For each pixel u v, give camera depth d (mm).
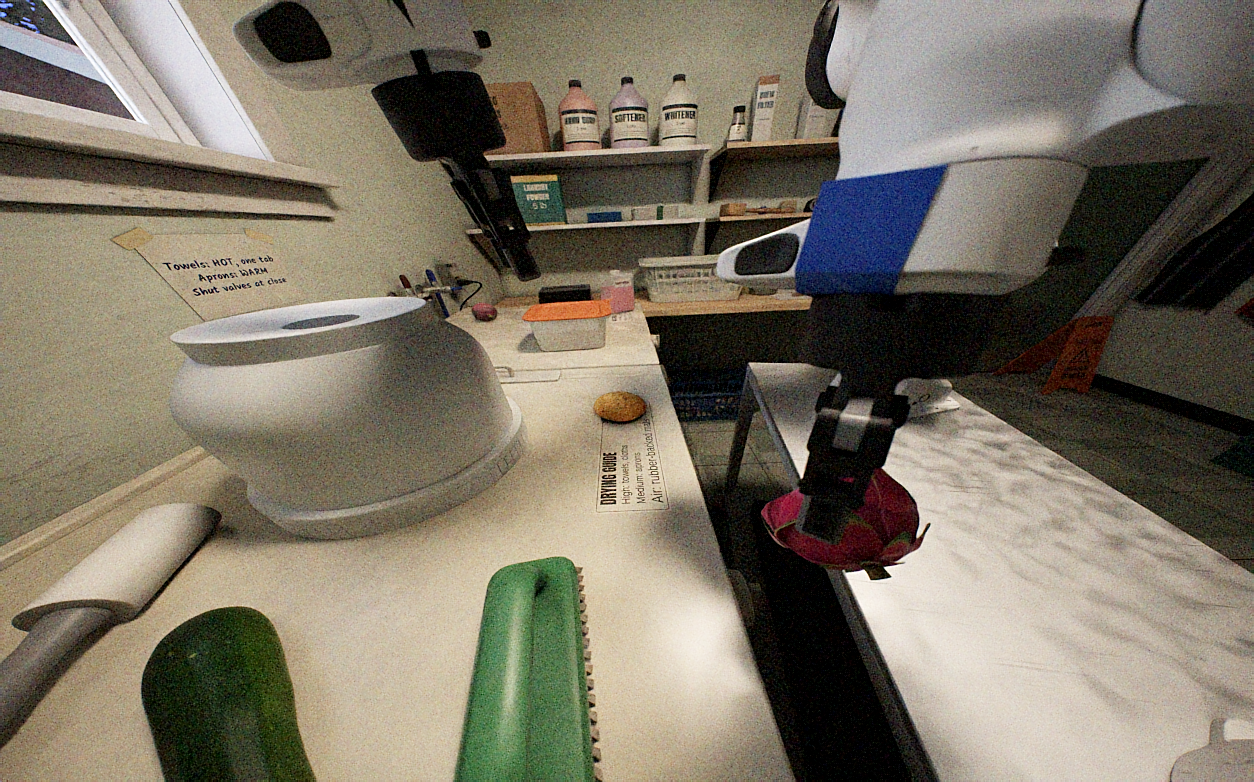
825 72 362
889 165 129
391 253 947
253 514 337
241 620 208
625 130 1253
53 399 373
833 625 705
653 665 205
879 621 300
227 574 276
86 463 392
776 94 1237
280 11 171
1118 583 320
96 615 226
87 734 187
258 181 596
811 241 147
